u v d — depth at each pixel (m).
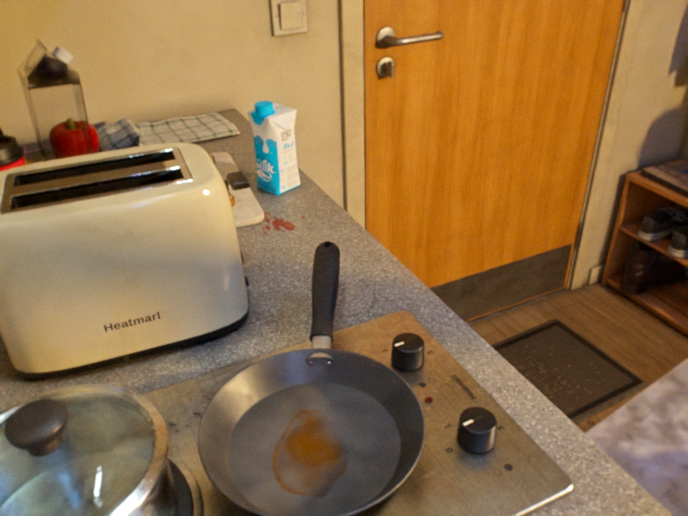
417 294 0.786
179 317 0.680
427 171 1.780
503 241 2.064
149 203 0.611
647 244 2.136
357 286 0.805
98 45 1.251
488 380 0.650
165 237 0.629
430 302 0.770
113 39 1.258
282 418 0.588
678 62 2.020
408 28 1.537
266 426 0.580
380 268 0.840
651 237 2.119
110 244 0.611
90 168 0.691
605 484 0.537
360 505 0.504
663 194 2.016
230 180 0.708
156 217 0.617
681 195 1.981
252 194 1.020
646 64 1.960
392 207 1.786
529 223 2.078
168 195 0.617
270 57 1.418
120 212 0.603
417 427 0.545
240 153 1.201
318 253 0.724
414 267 1.940
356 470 0.534
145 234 0.619
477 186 1.893
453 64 1.645
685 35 1.975
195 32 1.320
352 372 0.620
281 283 0.815
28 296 0.607
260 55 1.405
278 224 0.952
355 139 1.605
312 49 1.453
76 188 0.641
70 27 1.214
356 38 1.473
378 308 0.763
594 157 2.062
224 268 0.680
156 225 0.620
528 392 0.634
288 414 0.592
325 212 0.982
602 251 2.331
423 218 1.859
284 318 0.751
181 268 0.652
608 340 2.093
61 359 0.652
